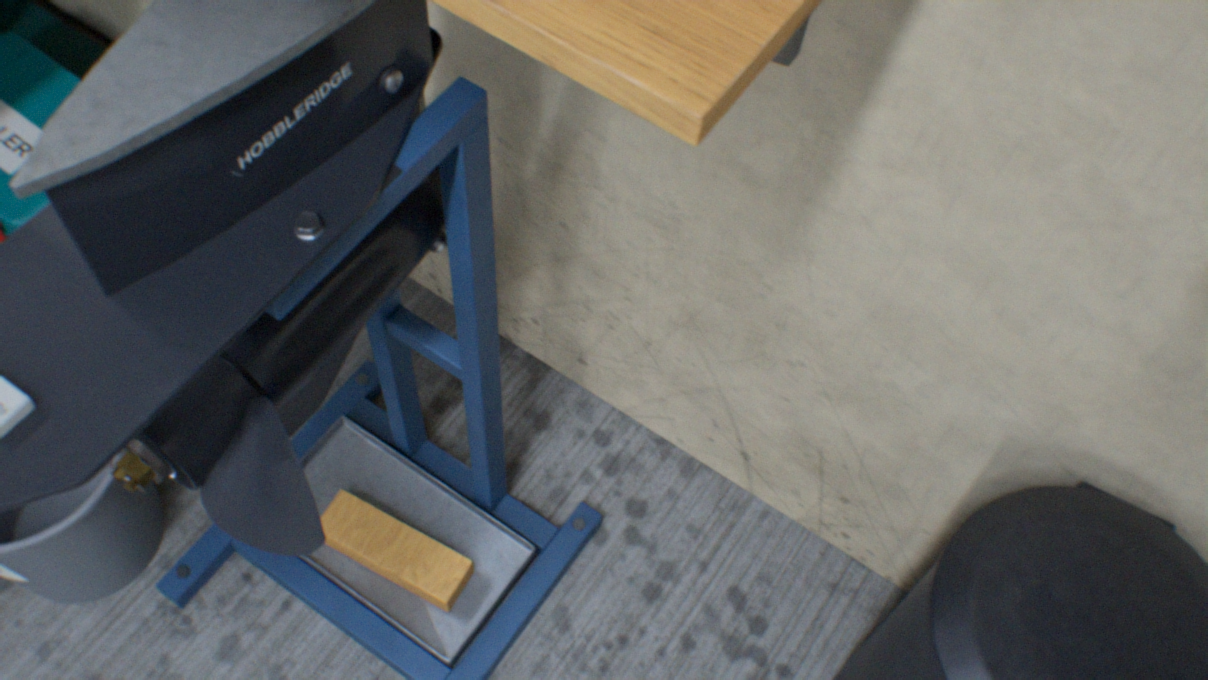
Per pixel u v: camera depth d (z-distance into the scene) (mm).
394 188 897
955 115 981
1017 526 1106
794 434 1537
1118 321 1043
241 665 1567
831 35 997
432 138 917
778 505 1719
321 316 1009
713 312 1435
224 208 828
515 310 1763
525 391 1812
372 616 1573
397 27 860
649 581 1663
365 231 894
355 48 830
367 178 877
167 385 776
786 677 1604
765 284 1325
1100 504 1131
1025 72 908
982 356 1191
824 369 1381
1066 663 1033
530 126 1373
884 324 1249
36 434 752
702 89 520
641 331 1578
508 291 1729
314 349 1011
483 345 1260
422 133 919
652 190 1322
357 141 895
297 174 866
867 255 1182
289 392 1010
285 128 803
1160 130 875
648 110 529
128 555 1548
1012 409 1226
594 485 1736
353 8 781
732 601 1655
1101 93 882
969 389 1244
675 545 1694
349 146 892
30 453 745
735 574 1677
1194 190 896
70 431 754
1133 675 1030
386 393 1542
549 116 1335
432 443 1714
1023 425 1234
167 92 727
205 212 815
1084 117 906
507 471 1739
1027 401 1201
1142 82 854
